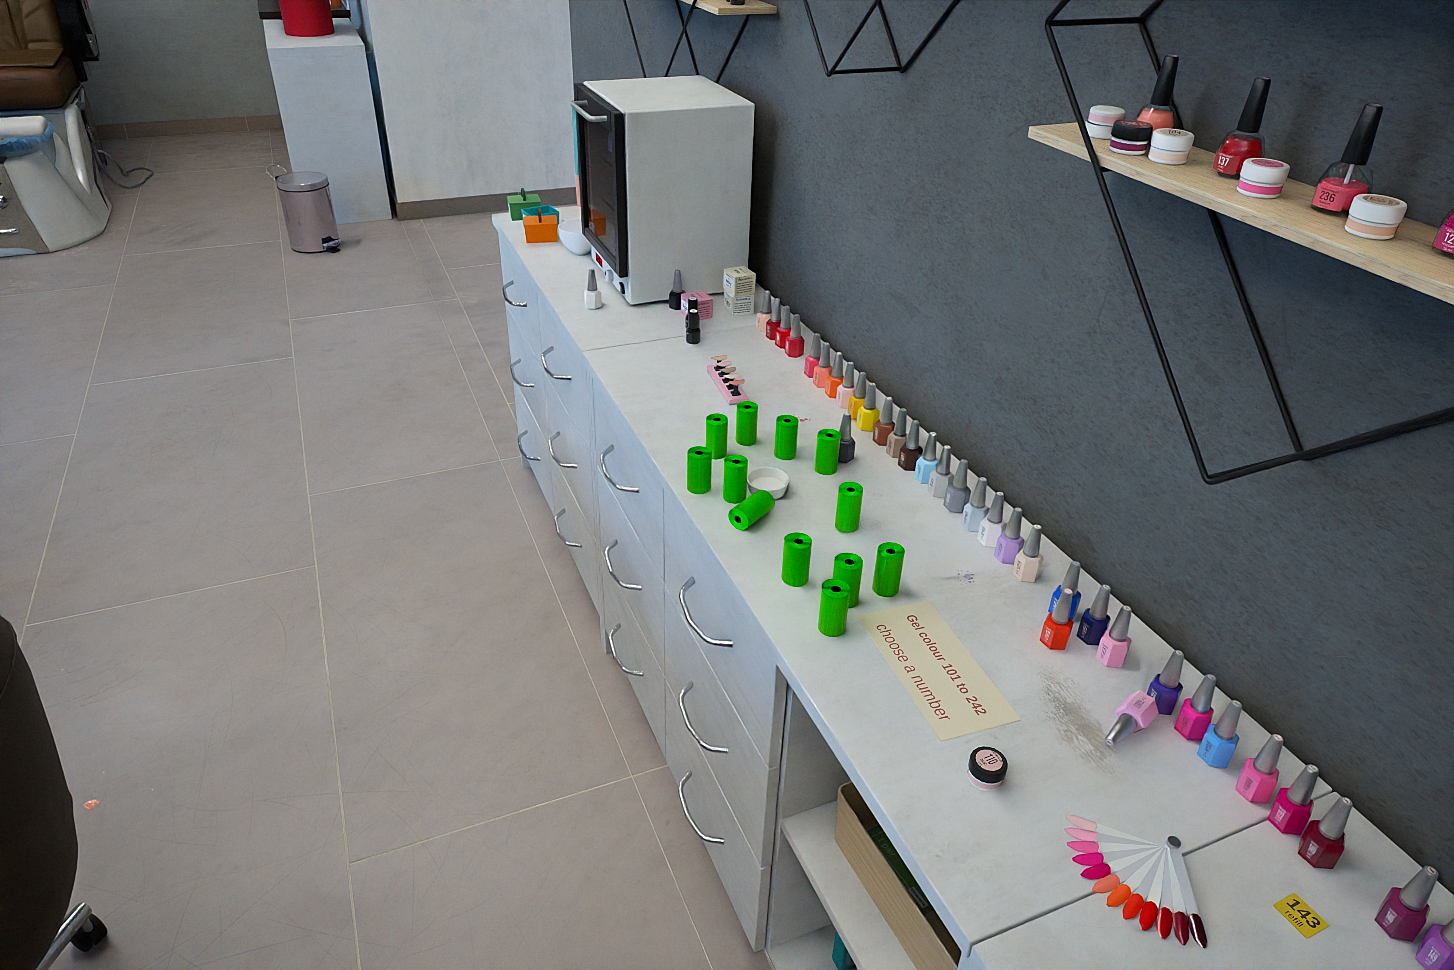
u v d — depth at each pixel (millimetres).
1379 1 831
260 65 5745
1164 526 1170
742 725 1374
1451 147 800
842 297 1801
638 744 1986
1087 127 1043
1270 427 1008
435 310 3760
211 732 1979
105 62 5448
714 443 1490
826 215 1799
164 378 3234
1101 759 1028
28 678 1117
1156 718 1080
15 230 4024
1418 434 869
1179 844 920
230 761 1919
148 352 3389
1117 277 1165
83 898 1666
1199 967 839
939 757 1024
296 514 2616
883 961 1187
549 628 2269
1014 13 1243
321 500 2674
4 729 1033
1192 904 881
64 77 4435
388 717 2027
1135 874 908
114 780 1873
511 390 3236
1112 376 1203
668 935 1642
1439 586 877
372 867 1733
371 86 4734
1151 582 1207
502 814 1835
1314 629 1005
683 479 1456
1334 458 948
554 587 2394
